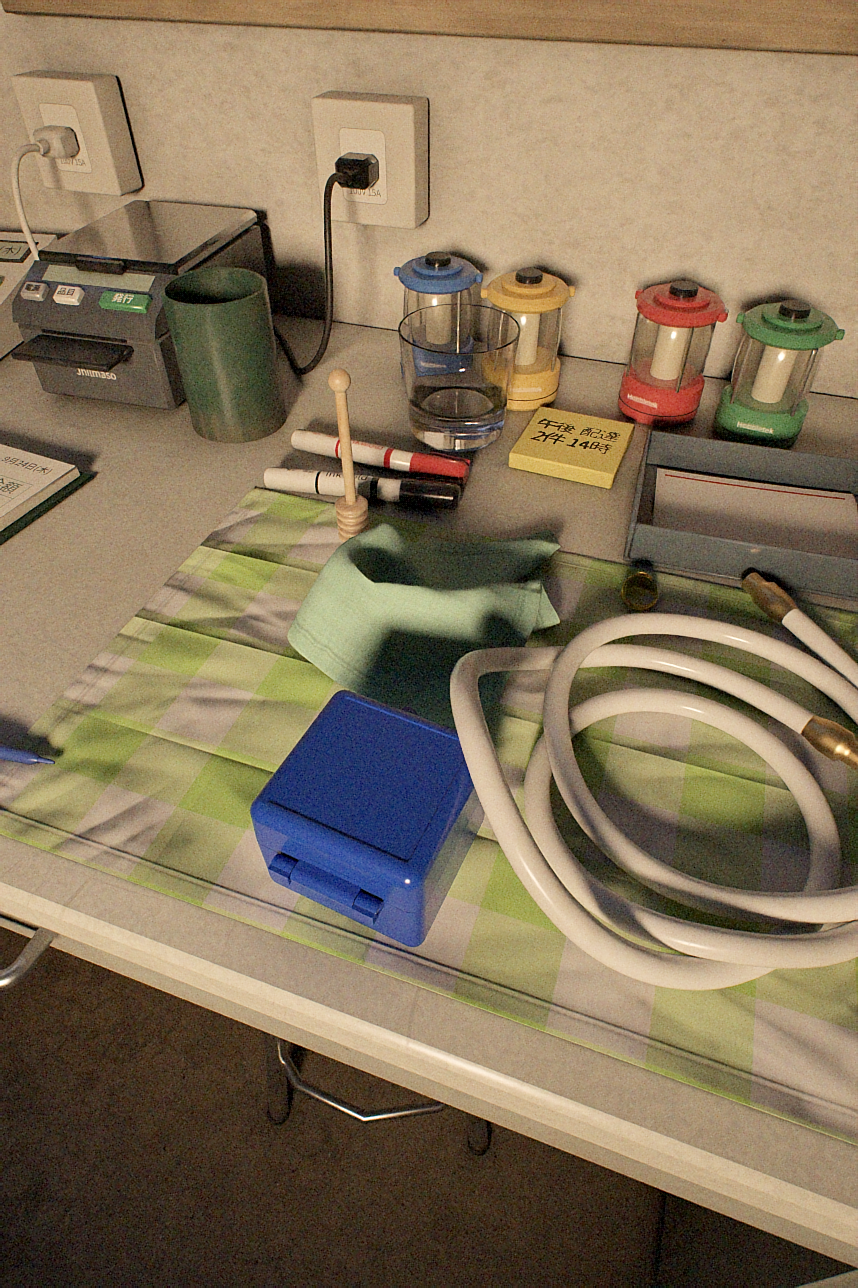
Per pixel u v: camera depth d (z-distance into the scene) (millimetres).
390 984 285
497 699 383
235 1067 915
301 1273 779
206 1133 866
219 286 548
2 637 416
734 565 444
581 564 460
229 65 607
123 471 535
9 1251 791
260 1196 825
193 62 615
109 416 591
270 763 355
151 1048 930
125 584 448
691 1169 252
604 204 585
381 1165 845
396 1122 874
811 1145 248
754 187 546
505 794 268
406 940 284
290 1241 797
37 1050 928
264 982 285
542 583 445
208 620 424
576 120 554
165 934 298
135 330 546
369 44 566
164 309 515
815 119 509
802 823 332
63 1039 937
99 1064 917
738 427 548
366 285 693
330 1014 279
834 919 281
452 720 371
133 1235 801
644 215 581
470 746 277
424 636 381
